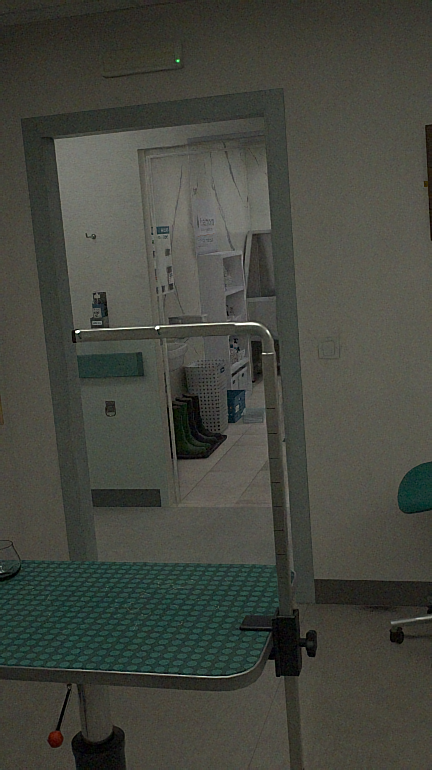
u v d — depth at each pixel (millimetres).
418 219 3502
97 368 5354
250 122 4892
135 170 5098
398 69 3419
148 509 5408
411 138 3453
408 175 3481
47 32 3725
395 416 3666
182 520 5153
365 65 3445
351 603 3854
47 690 3326
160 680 1714
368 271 3585
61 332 3953
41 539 4174
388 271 3566
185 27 3584
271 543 4670
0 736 3040
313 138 3542
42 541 4175
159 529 5029
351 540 3809
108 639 1872
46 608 2055
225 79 3583
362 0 3405
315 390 3727
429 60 3386
